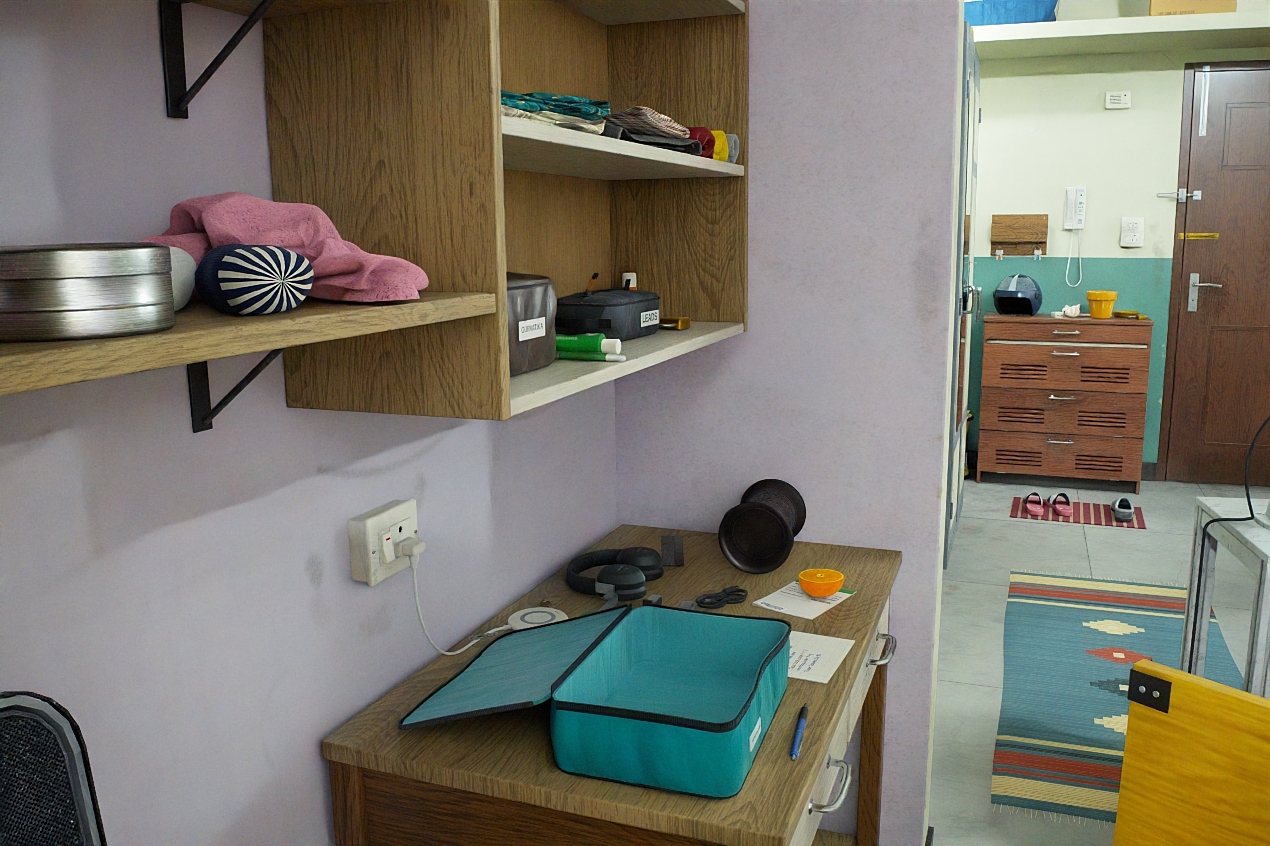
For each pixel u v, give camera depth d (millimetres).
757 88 1796
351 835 1184
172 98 924
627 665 1323
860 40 1718
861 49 1720
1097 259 5108
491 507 1557
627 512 2034
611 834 1063
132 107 890
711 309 1868
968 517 4589
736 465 1933
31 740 744
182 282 780
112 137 872
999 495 4958
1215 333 4964
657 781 1050
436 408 1033
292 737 1143
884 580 1682
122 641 912
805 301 1831
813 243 1808
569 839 1084
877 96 1724
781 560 1705
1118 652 3083
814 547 1864
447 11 953
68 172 832
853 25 1718
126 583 914
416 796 1152
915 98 1702
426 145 986
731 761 1027
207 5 955
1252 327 4894
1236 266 4878
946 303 1742
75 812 729
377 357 1049
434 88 972
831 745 1295
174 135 937
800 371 1857
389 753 1137
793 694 1273
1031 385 5003
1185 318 5003
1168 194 4936
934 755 2509
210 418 979
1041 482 5116
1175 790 743
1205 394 5024
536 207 1625
